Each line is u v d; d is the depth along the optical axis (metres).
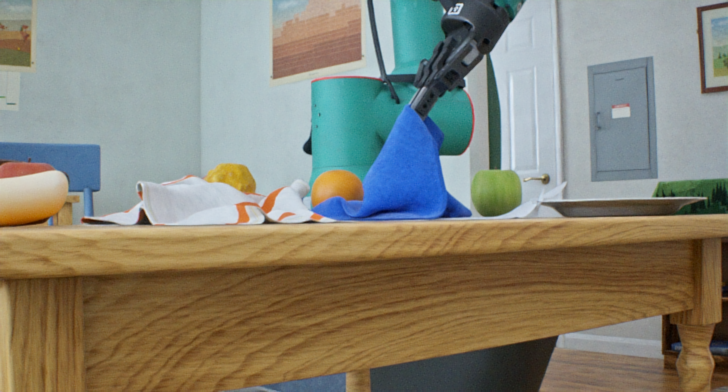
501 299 0.746
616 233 0.783
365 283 0.646
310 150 2.725
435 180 0.968
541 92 4.885
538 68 4.900
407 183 0.963
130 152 4.037
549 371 4.047
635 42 4.392
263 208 0.758
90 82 3.910
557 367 4.146
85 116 3.892
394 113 1.346
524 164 4.986
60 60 3.815
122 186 4.006
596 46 4.584
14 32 3.669
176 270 0.497
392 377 2.497
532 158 4.940
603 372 3.959
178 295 0.545
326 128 1.331
